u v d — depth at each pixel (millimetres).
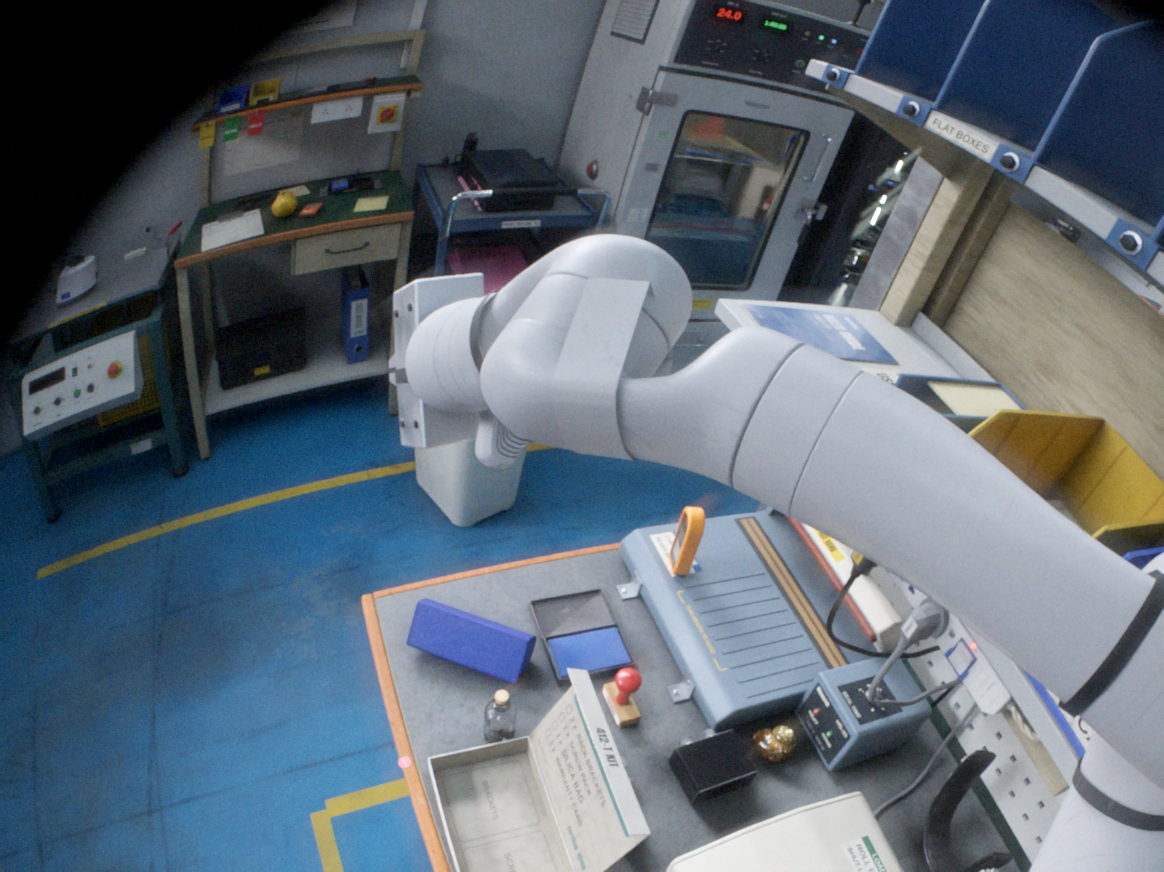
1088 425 676
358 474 2192
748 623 1065
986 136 441
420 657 944
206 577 1816
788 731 994
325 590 1926
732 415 269
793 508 289
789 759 1027
